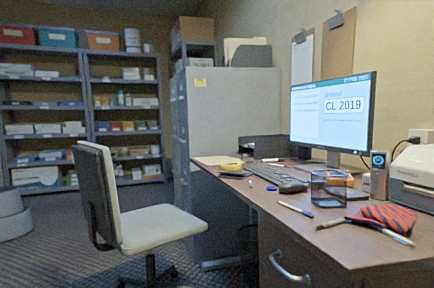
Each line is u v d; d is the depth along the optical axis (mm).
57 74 3721
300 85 1461
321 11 1647
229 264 1931
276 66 2128
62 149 4084
